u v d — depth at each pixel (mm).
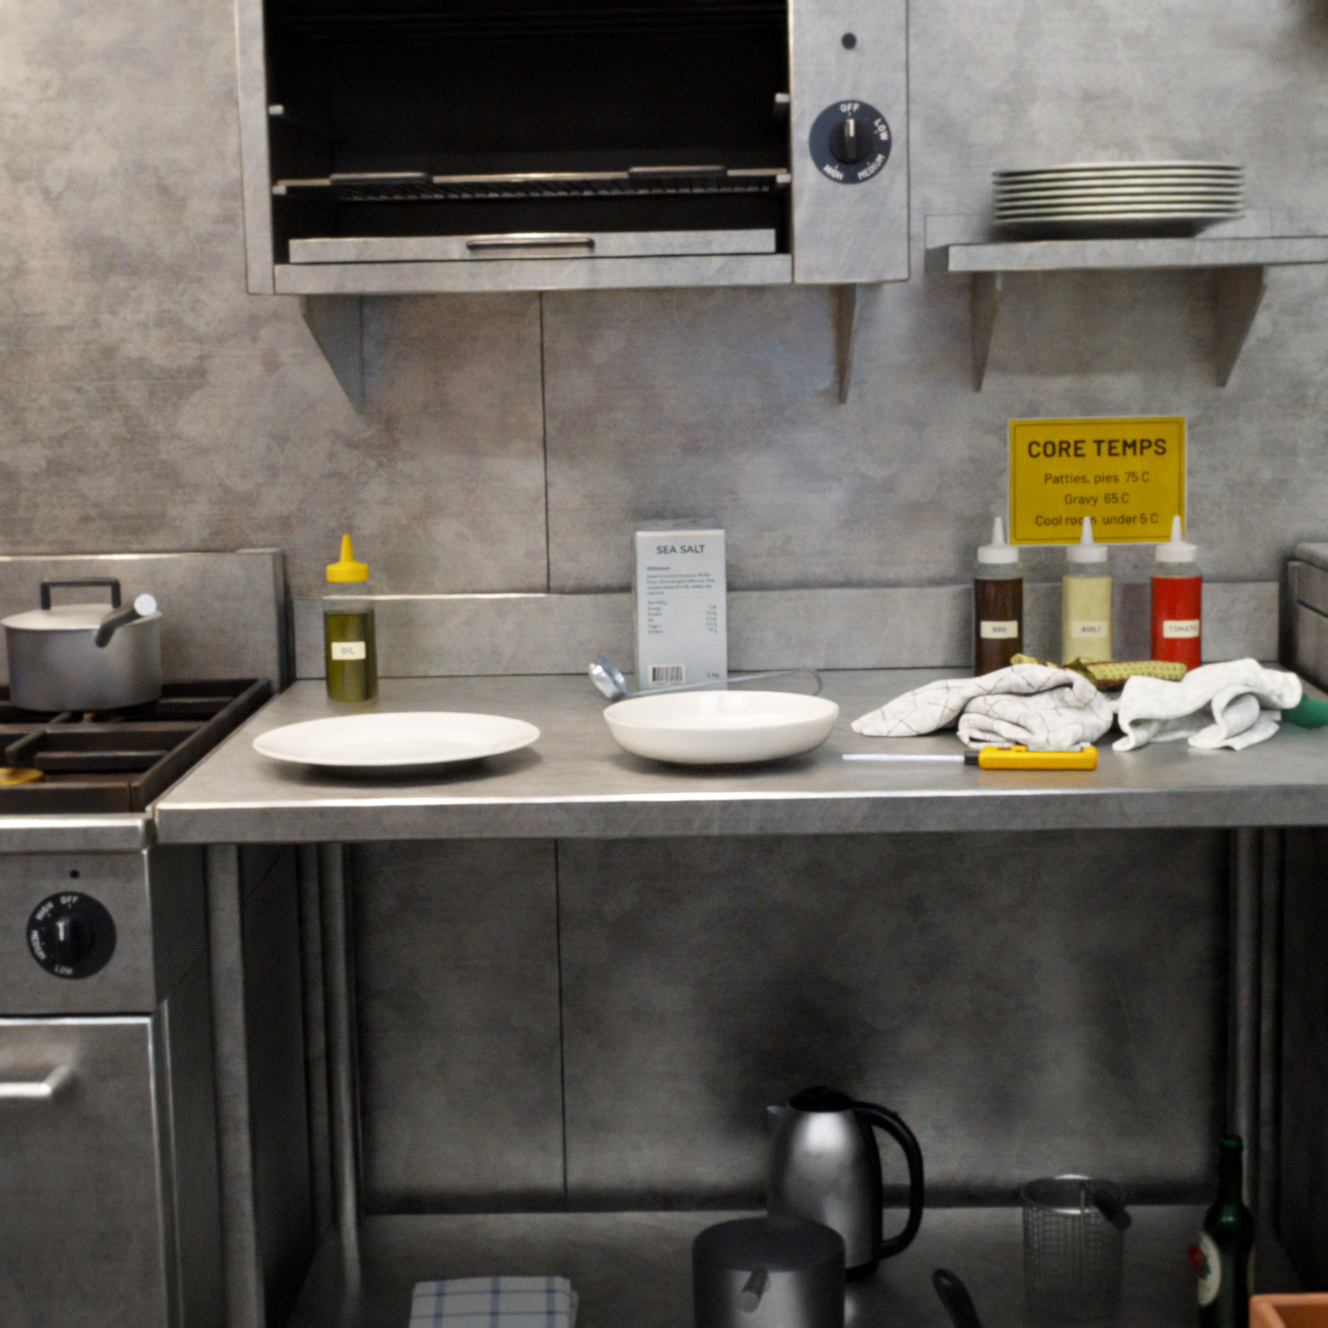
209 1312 2573
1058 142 3004
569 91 2984
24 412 3078
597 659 2857
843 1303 2782
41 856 2341
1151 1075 3164
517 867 3144
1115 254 2725
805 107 2562
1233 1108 3079
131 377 3069
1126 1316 2802
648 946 3155
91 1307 2403
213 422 3074
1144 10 2980
